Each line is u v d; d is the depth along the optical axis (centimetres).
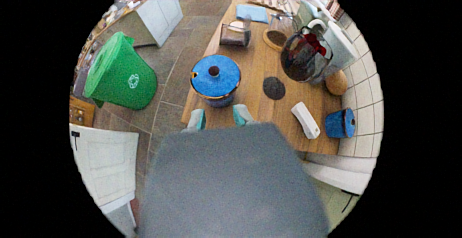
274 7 39.5
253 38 36.7
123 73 66.7
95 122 121.5
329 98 33.3
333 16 19.0
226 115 32.2
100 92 50.2
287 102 32.8
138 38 112.6
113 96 69.3
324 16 19.5
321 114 32.3
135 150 113.4
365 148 13.6
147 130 121.2
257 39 36.7
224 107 32.5
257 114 32.3
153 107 125.7
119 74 62.3
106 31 64.3
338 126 23.9
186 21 150.3
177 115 124.2
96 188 31.1
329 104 32.9
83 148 29.1
